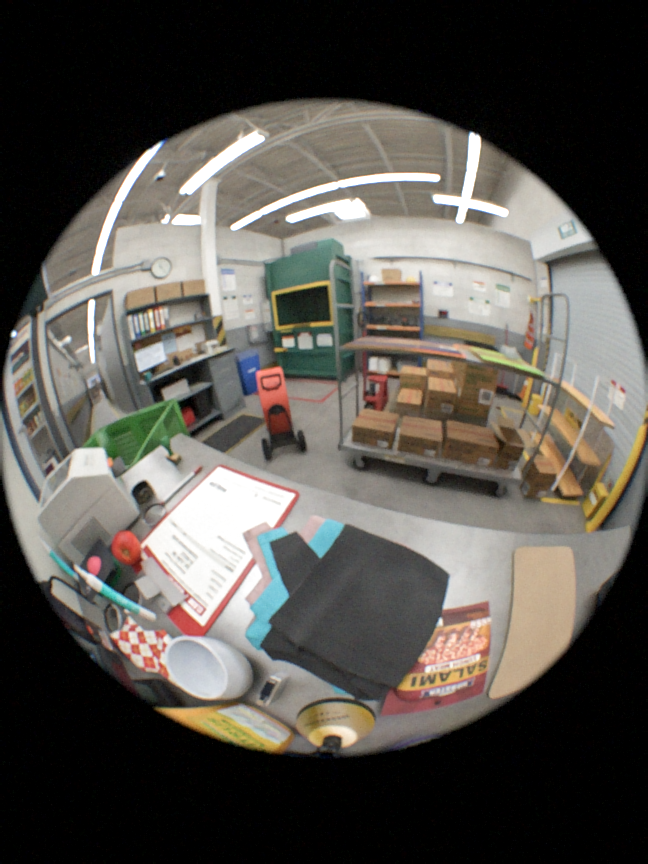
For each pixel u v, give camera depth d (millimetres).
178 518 300
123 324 1369
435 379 1894
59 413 767
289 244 3378
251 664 110
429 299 2949
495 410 2368
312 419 2518
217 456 476
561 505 829
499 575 163
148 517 294
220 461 457
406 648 104
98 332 3037
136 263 1178
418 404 1948
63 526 99
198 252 1942
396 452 1449
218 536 276
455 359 934
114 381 3263
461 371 1503
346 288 3270
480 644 77
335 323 1152
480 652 68
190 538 266
